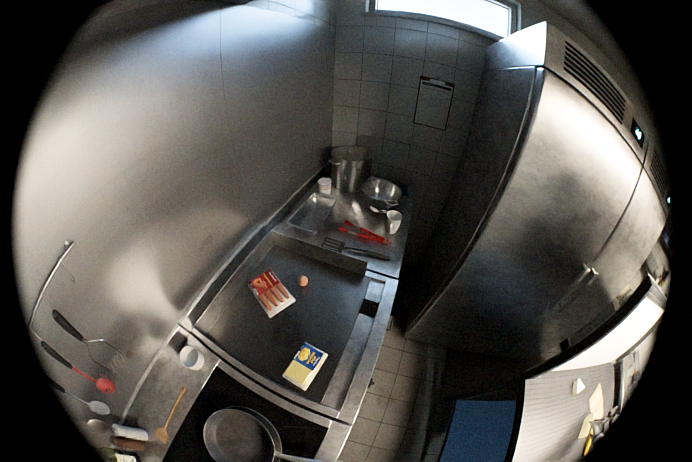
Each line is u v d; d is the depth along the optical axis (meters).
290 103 0.871
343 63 1.085
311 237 1.023
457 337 1.184
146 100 0.273
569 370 0.377
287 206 1.141
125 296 0.330
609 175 0.245
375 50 0.963
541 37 0.185
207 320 0.604
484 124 0.782
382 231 1.078
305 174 1.266
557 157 0.368
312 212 1.171
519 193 0.508
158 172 0.395
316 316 0.716
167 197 0.448
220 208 0.681
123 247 0.324
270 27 0.518
